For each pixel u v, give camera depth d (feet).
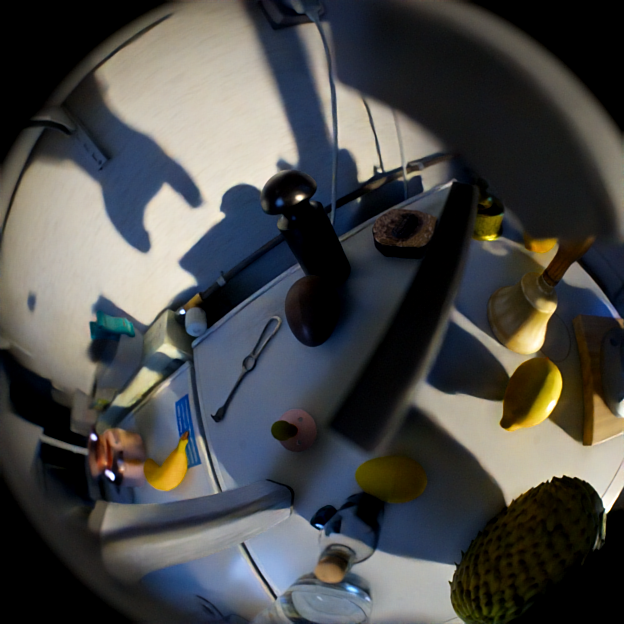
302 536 0.423
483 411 0.437
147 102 0.259
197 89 0.337
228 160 0.675
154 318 1.061
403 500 0.332
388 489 0.350
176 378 0.964
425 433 0.481
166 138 0.448
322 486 0.502
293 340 0.791
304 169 0.866
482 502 0.302
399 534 0.347
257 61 0.325
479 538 0.189
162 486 0.554
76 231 0.428
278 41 0.253
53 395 0.731
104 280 0.698
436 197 0.896
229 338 0.932
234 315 0.995
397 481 0.353
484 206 0.579
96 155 0.266
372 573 0.286
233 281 1.194
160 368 0.957
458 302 0.615
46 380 0.620
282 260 1.253
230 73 0.336
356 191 0.979
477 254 0.661
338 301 0.674
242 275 1.195
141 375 0.902
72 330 0.684
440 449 0.441
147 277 0.864
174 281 0.981
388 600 0.191
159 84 0.220
